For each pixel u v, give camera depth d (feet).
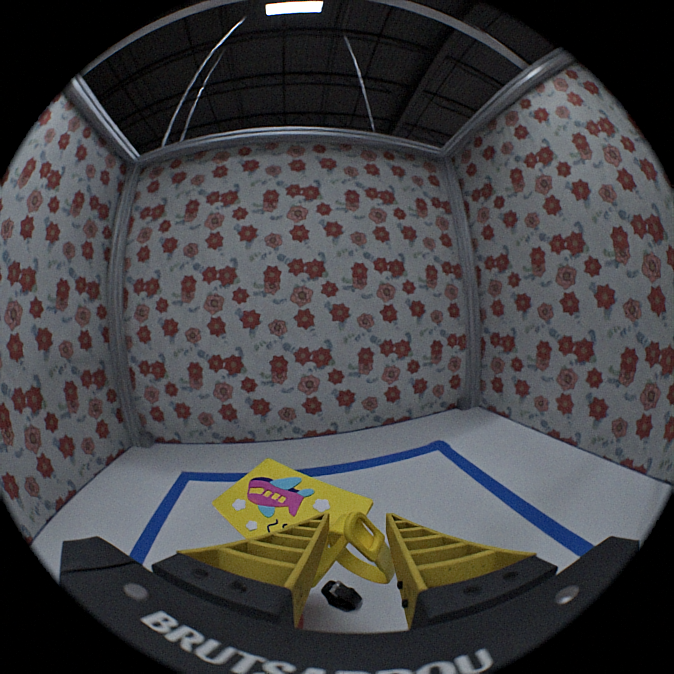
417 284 2.186
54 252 0.731
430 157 2.125
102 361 1.407
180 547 0.682
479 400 2.279
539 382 1.480
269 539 0.219
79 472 0.798
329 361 2.063
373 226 2.071
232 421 1.925
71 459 0.764
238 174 1.793
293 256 1.952
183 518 0.905
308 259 1.978
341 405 2.107
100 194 1.113
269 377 1.971
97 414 1.229
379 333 2.136
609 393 0.786
